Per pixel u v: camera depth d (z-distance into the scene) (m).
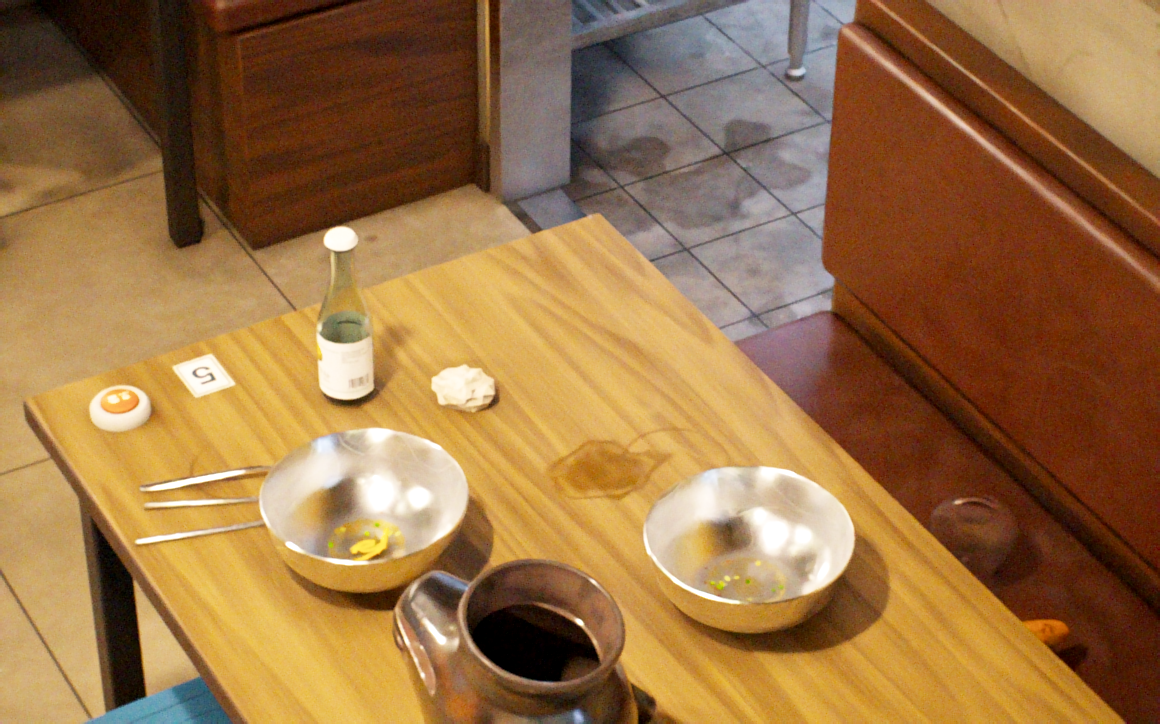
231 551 2.777
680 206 4.540
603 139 4.693
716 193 4.571
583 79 4.842
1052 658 2.670
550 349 3.043
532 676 2.557
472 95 4.482
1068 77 3.086
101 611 3.090
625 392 2.985
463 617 2.389
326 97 4.336
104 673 3.165
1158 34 2.926
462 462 2.890
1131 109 3.004
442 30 4.381
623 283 3.140
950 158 3.171
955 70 3.177
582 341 3.055
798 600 2.620
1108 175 2.997
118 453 2.895
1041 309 3.102
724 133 4.712
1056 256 3.046
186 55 4.425
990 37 3.194
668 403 2.971
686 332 3.070
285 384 2.989
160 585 2.737
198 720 2.987
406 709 2.606
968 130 3.130
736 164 4.639
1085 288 3.016
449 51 4.411
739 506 2.783
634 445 2.915
